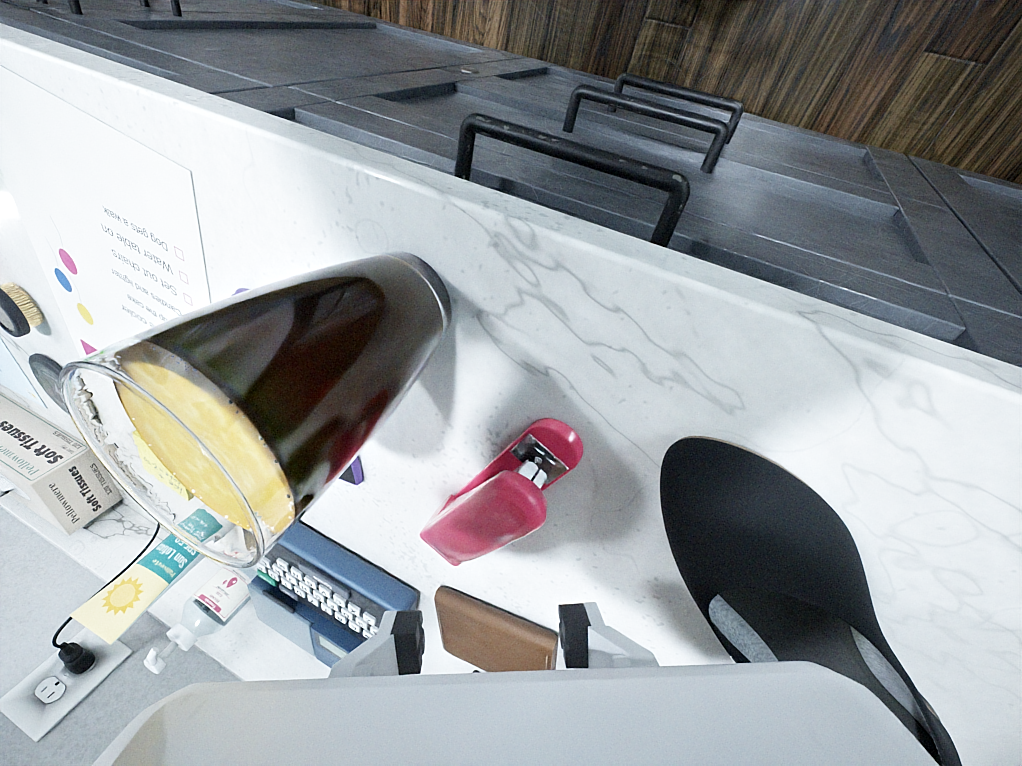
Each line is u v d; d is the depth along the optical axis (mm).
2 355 636
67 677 611
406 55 726
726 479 210
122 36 491
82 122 305
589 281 213
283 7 910
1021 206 602
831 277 303
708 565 227
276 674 635
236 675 635
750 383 205
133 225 342
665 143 521
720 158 506
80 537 728
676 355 214
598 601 342
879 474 202
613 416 247
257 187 271
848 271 316
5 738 565
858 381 186
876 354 178
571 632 172
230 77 436
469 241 229
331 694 137
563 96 624
